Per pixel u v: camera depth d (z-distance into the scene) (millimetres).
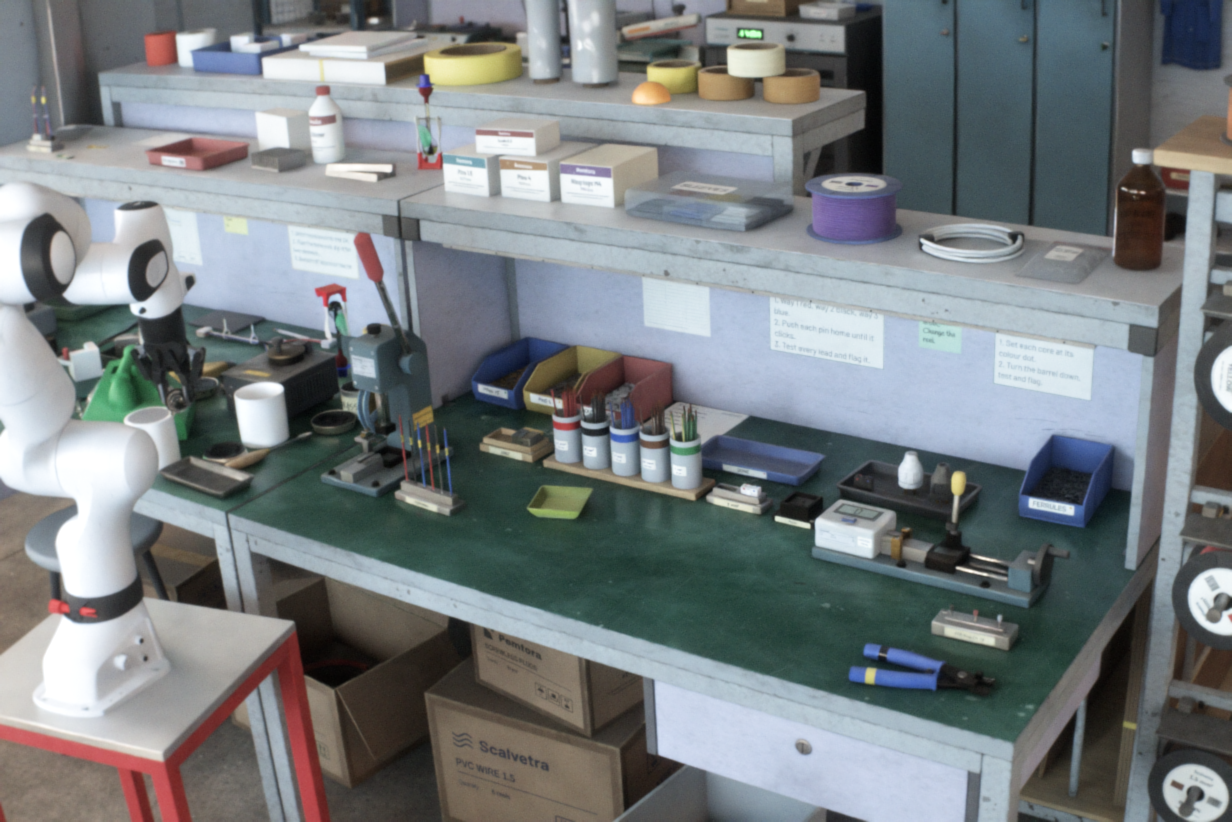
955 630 2065
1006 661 2014
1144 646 2716
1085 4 5166
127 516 2140
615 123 2854
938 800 1940
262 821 2997
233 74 3404
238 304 3459
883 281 2281
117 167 3130
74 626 2150
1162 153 1796
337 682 3469
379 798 3071
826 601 2181
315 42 3308
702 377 2843
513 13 6946
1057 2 5216
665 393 2857
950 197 5697
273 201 2905
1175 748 2219
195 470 2657
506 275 3005
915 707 1924
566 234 2559
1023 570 2138
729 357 2796
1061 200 5470
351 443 2754
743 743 2081
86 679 2117
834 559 2282
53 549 3015
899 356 2612
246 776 3141
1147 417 2134
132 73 3539
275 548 2465
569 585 2248
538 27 3011
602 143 2918
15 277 1875
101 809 3024
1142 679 2576
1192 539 2057
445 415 2861
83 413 2773
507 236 2628
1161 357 2136
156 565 3211
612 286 2879
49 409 1974
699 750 2128
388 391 2633
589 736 2734
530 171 2668
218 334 3323
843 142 5732
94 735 2067
